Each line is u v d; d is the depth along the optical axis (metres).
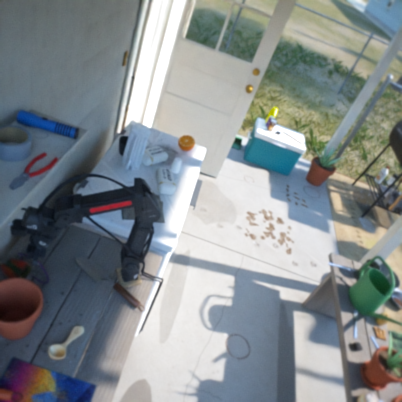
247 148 3.970
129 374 1.922
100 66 1.669
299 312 2.606
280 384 2.139
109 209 1.077
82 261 1.362
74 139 1.091
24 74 1.044
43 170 0.935
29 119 1.043
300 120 5.155
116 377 1.100
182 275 2.528
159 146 2.088
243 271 2.737
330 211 3.752
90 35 1.420
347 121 3.953
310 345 2.418
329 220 3.620
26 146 0.937
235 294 2.548
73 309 1.223
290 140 3.836
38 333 1.125
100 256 1.420
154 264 1.471
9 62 0.932
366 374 1.784
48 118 1.131
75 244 1.426
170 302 2.335
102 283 1.332
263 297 2.607
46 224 1.059
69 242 1.425
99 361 1.121
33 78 1.102
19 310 1.151
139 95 3.205
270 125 3.792
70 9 1.163
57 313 1.206
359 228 3.677
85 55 1.436
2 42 0.874
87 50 1.439
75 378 1.058
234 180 3.638
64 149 1.040
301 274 2.909
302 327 2.512
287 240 3.175
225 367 2.119
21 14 0.911
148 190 1.151
